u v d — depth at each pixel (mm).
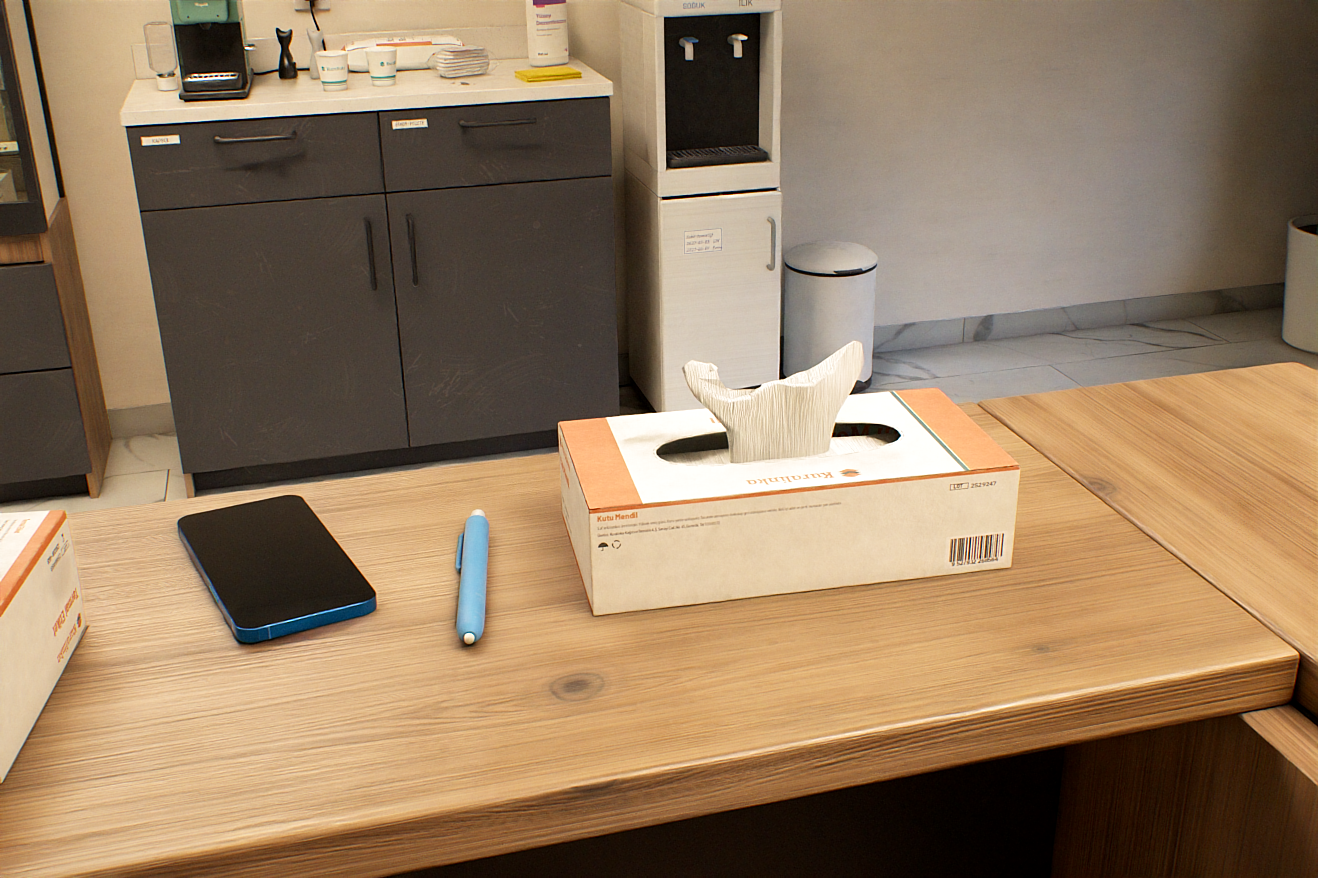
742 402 730
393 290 3207
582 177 3240
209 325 3125
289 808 570
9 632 603
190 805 573
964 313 4167
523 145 3161
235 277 3100
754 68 3416
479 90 3086
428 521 808
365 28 3416
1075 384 3869
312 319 3182
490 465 878
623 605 707
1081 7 3899
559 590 731
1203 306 4380
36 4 3206
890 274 4053
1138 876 777
